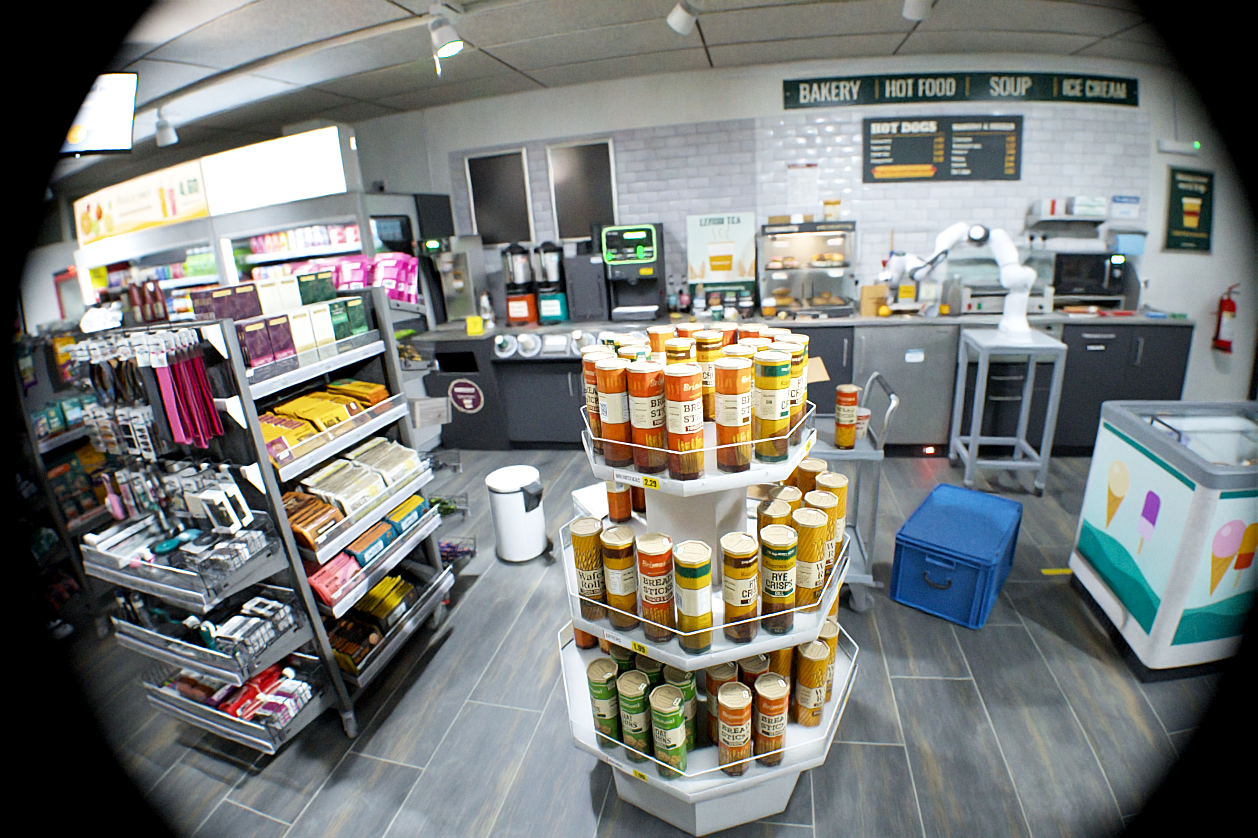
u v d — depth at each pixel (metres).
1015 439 3.337
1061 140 3.433
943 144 3.592
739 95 3.777
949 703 1.782
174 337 1.276
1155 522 1.691
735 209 4.019
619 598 1.220
